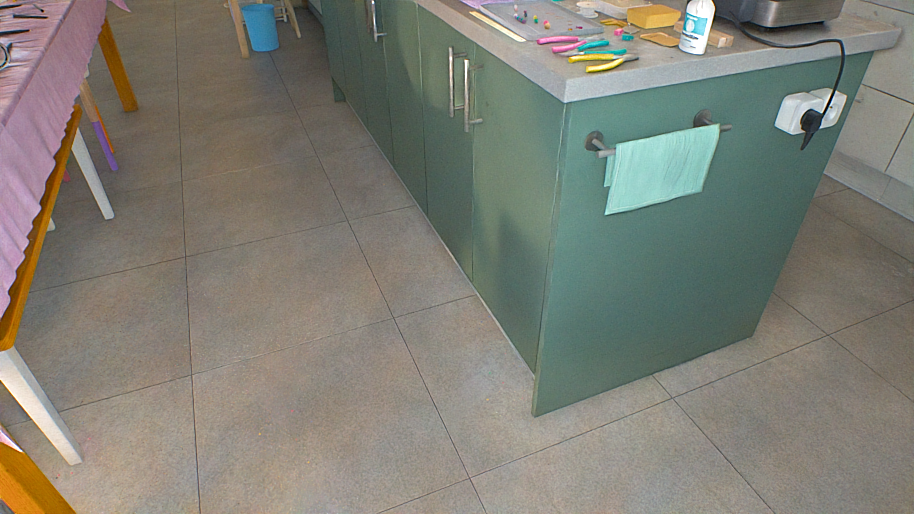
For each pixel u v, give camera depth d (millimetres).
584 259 1190
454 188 1620
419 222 2205
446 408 1500
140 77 3523
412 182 2035
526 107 1101
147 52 3926
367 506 1282
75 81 1825
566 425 1457
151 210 2281
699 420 1466
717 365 1616
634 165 1003
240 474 1345
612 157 1006
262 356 1648
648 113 1028
